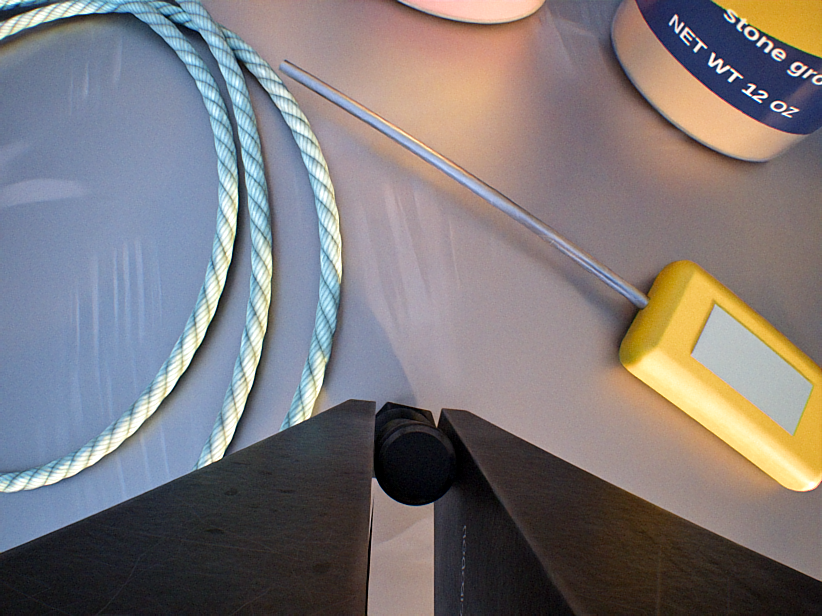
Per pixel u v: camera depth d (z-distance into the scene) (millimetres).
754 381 124
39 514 122
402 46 156
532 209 148
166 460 128
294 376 135
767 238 151
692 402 126
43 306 134
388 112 151
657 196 151
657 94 149
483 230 145
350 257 142
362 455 64
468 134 151
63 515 123
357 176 147
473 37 159
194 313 130
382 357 137
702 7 114
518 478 60
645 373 129
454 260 143
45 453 126
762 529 132
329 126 149
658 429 137
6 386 129
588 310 143
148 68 151
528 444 79
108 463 127
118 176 143
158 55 152
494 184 148
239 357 129
